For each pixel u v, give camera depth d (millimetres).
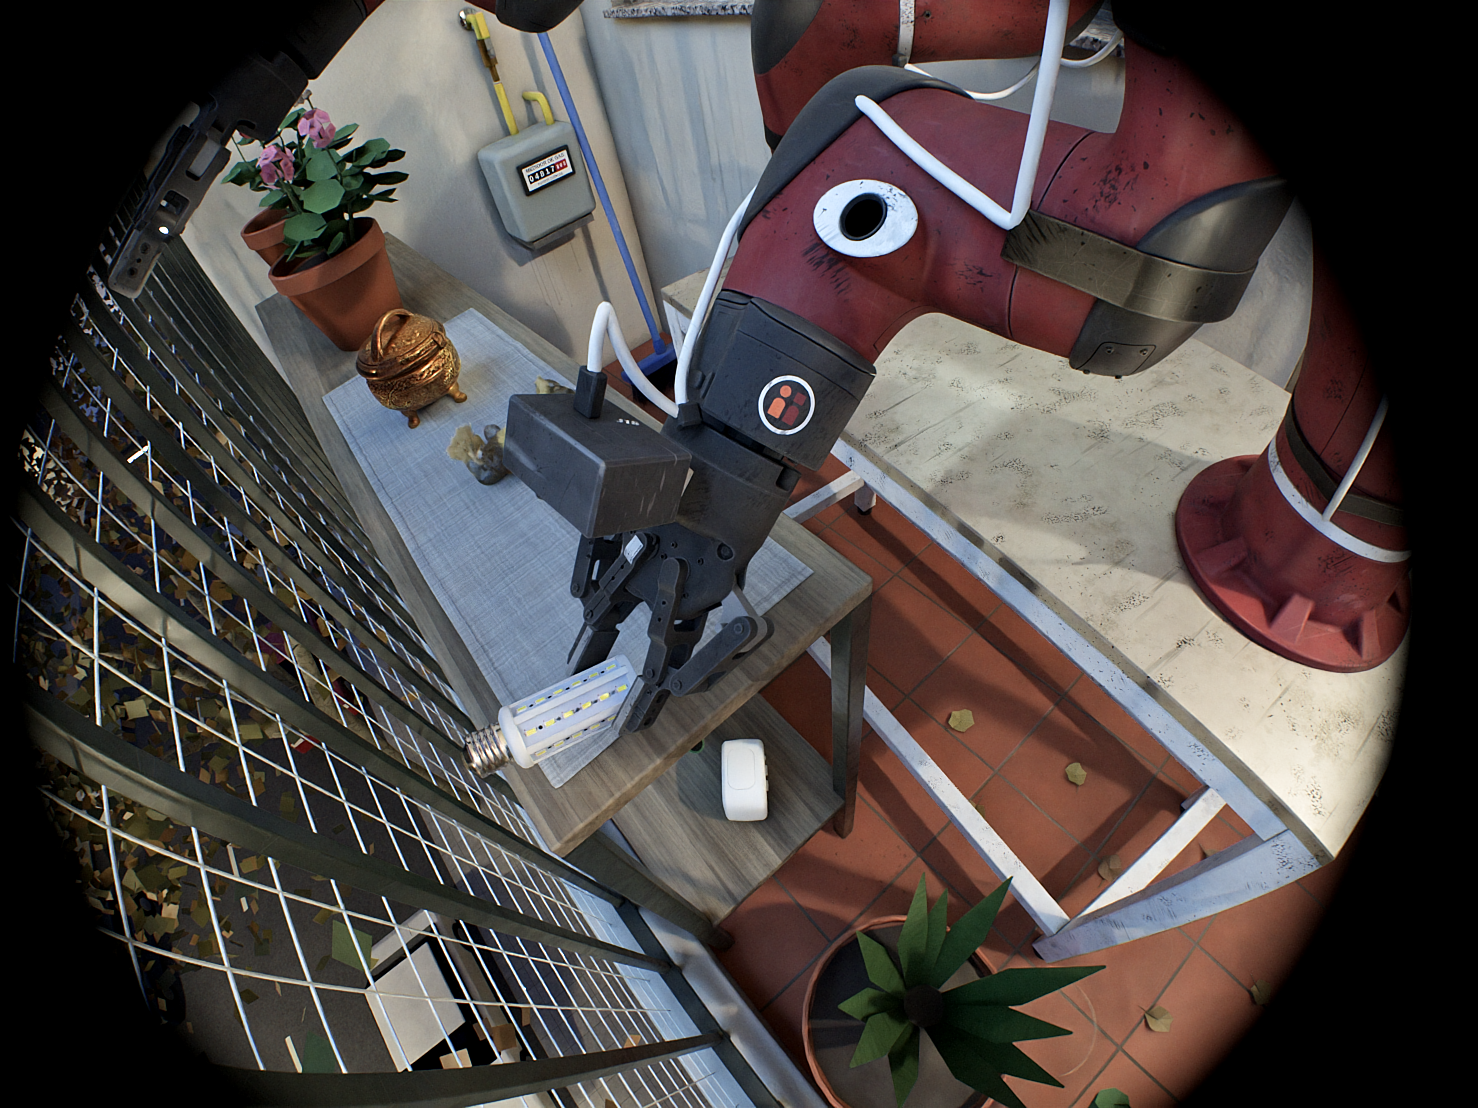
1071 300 203
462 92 1265
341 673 462
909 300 257
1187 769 865
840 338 262
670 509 250
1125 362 214
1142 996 785
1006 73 734
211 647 273
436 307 840
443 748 587
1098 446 522
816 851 1004
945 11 423
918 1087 639
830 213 237
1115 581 442
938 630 1204
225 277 1179
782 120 573
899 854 978
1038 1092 745
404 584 524
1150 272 173
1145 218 166
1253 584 405
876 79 230
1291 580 376
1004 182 202
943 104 219
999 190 203
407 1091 180
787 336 235
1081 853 923
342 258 701
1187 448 503
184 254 983
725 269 816
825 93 242
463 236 1463
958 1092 629
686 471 244
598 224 1669
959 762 1047
